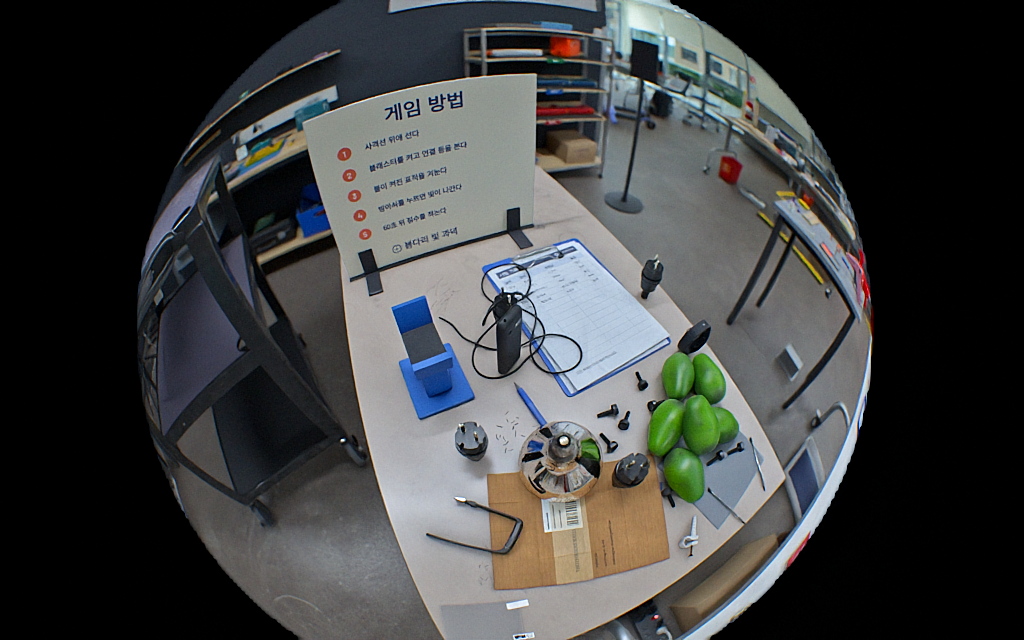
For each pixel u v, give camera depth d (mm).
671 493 420
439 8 1259
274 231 1638
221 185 767
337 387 1344
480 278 681
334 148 474
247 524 903
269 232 1624
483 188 667
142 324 321
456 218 695
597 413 507
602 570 356
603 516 405
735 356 1412
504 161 637
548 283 663
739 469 426
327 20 940
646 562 355
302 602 731
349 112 437
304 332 1523
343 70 1400
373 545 958
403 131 510
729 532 362
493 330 604
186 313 723
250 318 582
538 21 1417
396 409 513
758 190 2652
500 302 536
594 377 535
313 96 1443
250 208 1778
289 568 828
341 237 610
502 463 463
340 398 1313
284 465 921
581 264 698
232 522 882
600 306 626
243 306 554
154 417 1067
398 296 656
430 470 455
